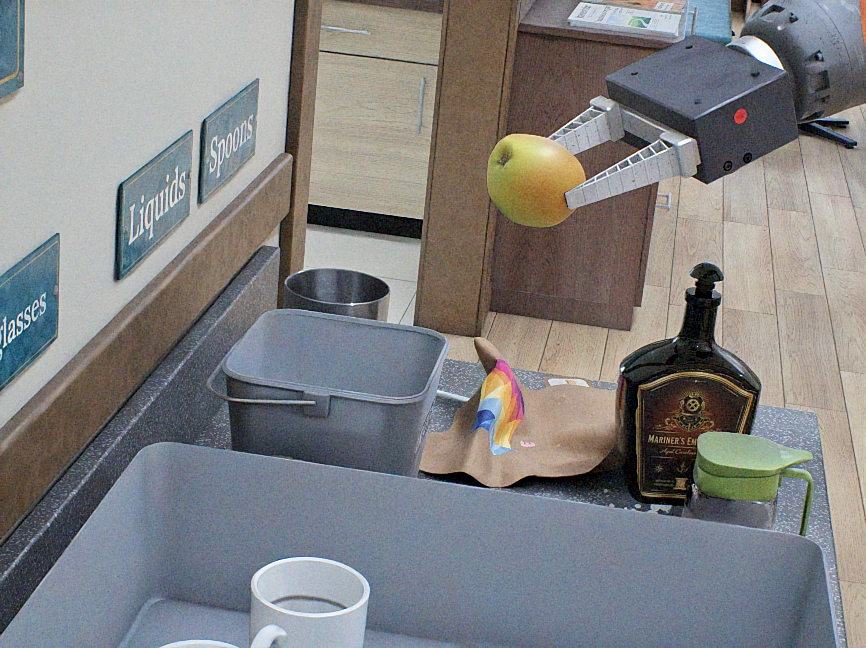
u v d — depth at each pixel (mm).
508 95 4278
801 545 1244
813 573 1233
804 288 5131
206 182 1572
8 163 1101
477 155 4306
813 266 5349
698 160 1241
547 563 1277
